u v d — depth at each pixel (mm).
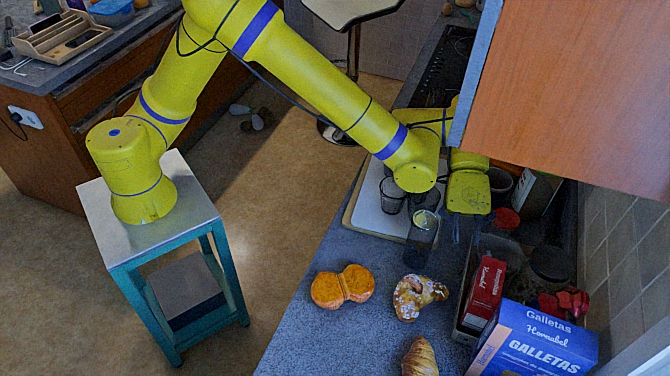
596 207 992
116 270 1229
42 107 1680
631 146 539
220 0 793
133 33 1926
